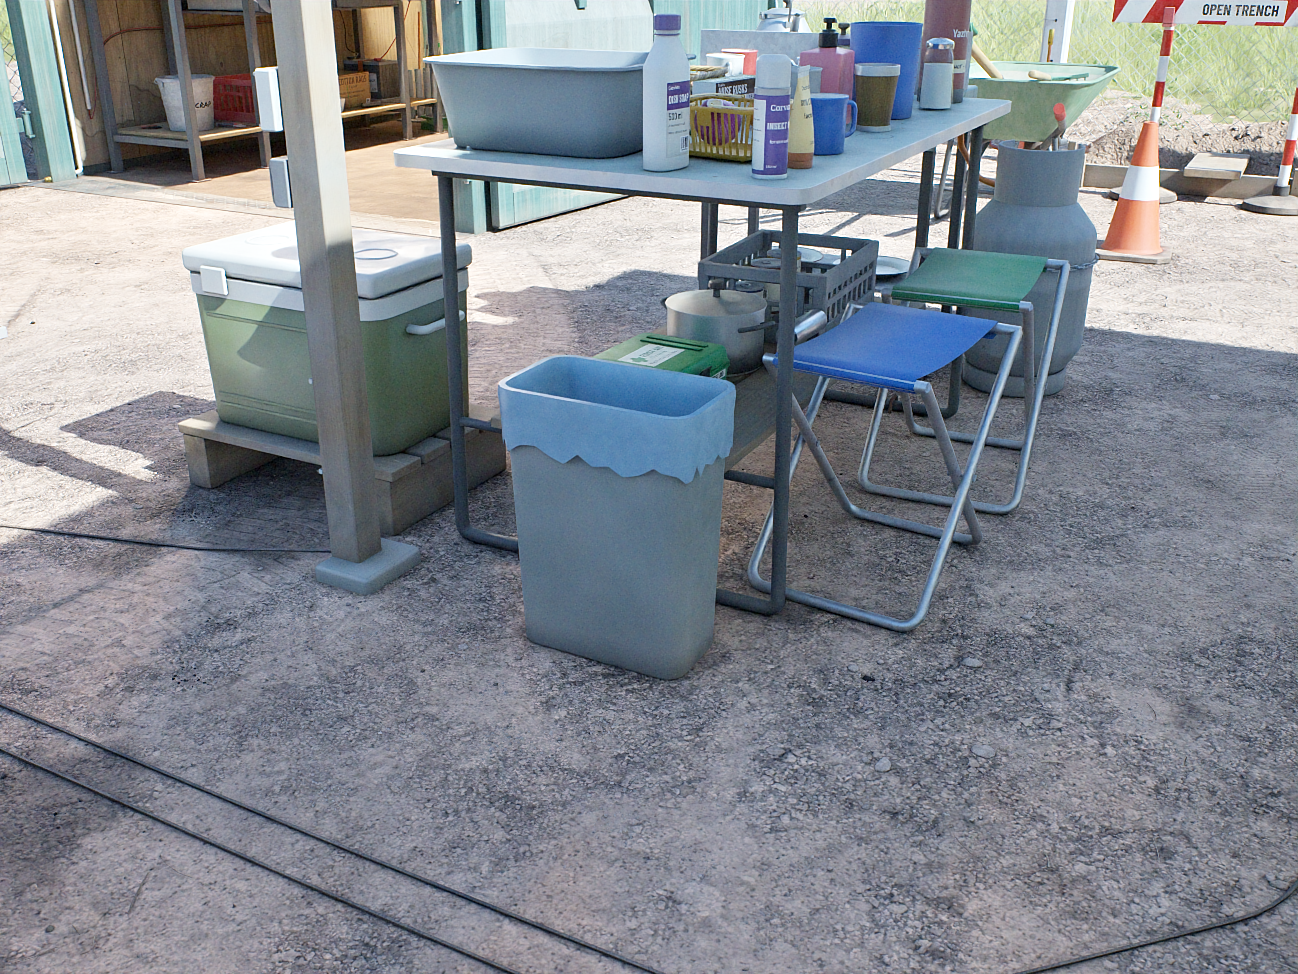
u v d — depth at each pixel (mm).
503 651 1917
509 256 4359
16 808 1567
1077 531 2313
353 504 2086
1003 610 2037
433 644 1936
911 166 6161
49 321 3601
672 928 1377
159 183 5677
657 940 1360
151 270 4169
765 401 2197
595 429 1711
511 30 4510
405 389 2291
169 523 2341
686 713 1763
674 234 4699
